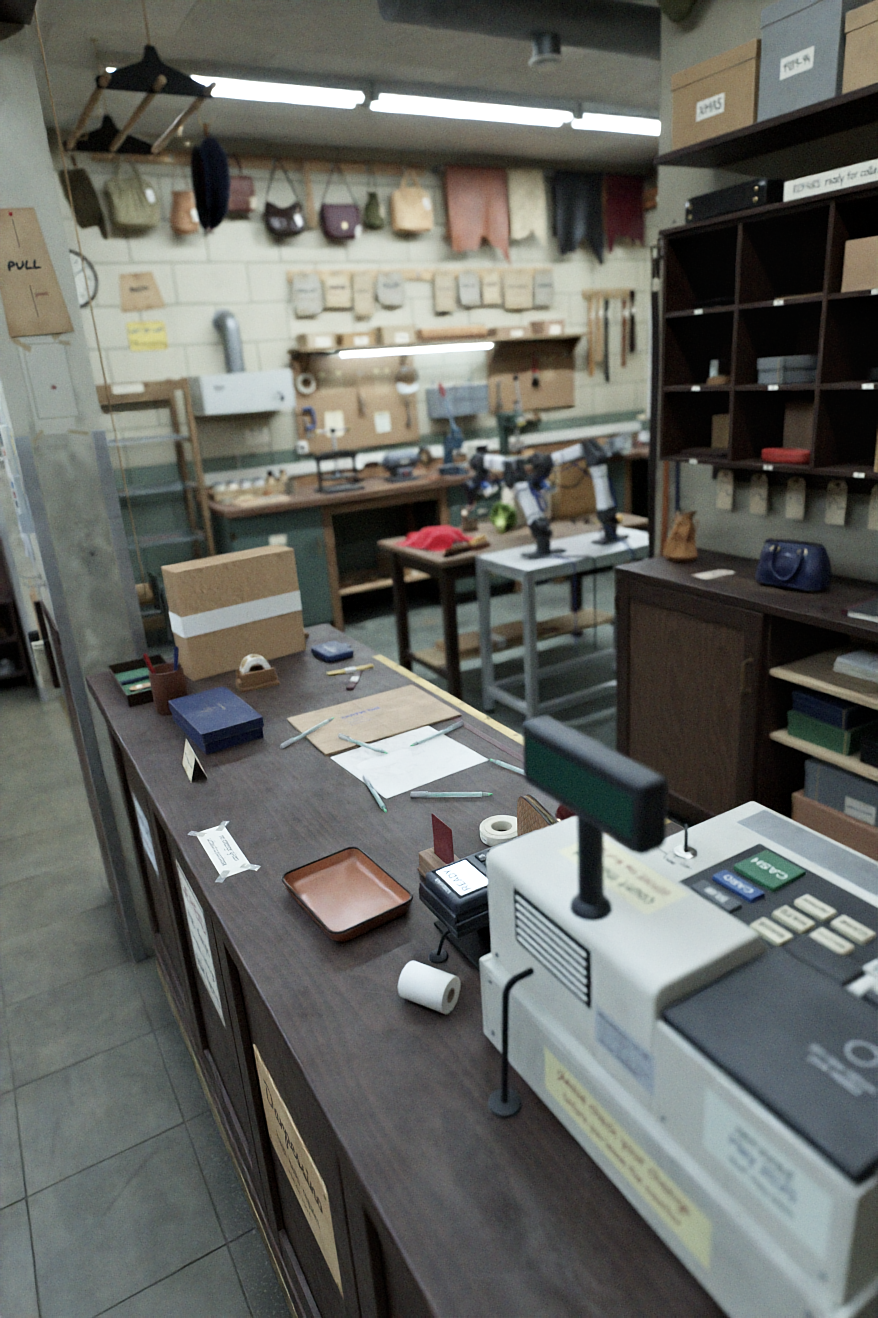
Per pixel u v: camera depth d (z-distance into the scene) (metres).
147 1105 1.961
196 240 4.893
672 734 2.817
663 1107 0.640
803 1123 0.522
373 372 5.623
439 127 4.899
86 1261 1.621
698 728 2.703
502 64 3.924
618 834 0.629
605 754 0.644
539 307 6.168
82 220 3.303
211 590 1.972
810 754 2.642
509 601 5.820
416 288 5.649
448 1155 0.757
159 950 2.241
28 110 1.803
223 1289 1.554
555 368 6.346
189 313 4.976
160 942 2.212
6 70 1.767
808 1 2.040
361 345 5.331
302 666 2.044
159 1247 1.637
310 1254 1.278
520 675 4.066
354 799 1.395
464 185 5.519
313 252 5.246
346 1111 0.809
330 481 5.671
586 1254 0.666
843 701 2.360
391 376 5.695
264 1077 1.256
